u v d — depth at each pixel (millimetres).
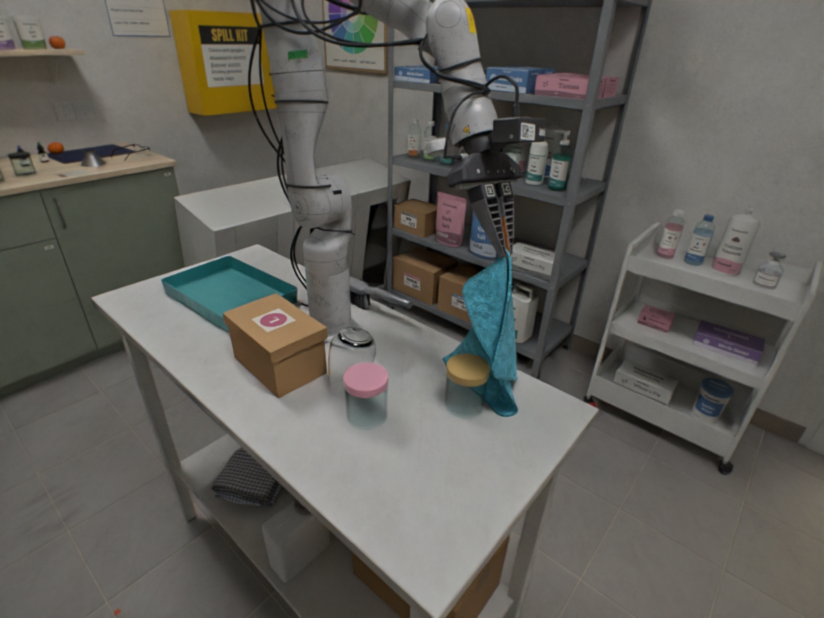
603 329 2364
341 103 3013
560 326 2443
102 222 2084
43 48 2055
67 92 2299
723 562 1491
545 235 2390
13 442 1846
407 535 627
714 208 1852
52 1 2138
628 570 1463
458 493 687
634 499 1693
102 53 2351
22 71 2145
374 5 709
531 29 2069
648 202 2008
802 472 1815
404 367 945
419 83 2102
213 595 1367
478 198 701
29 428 1914
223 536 1529
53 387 2136
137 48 2457
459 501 675
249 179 3217
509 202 733
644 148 1942
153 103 2606
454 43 676
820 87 1525
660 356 2217
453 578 578
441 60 689
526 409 847
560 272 1996
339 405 843
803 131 1593
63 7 2175
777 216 1726
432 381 909
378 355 978
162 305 1131
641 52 1825
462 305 2440
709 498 1703
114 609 1324
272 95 2889
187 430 1930
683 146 1846
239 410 825
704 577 1447
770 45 1569
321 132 3242
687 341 1828
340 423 805
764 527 1603
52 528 1533
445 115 2527
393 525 639
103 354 2347
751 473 1808
